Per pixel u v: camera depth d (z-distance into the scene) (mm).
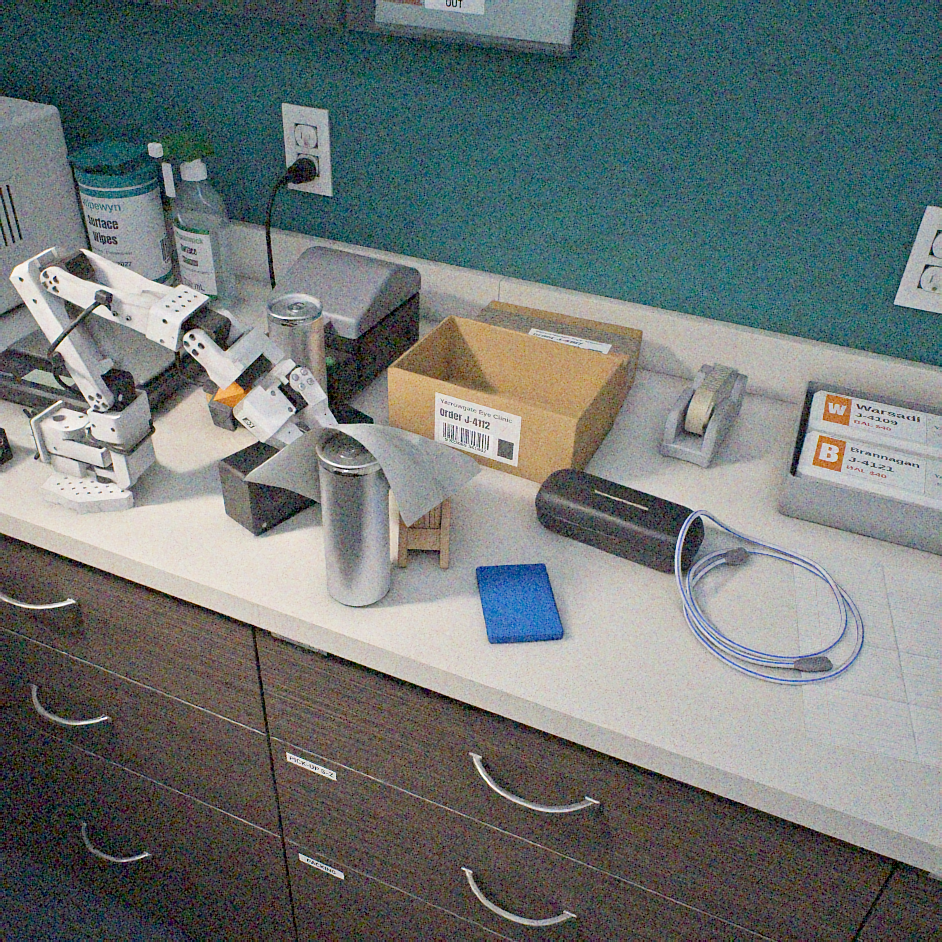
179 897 1295
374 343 1095
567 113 1068
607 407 1009
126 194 1215
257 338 802
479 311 1234
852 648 790
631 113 1039
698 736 708
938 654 788
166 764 1090
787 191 1017
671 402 1116
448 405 969
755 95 978
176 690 987
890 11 891
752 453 1032
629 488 891
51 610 966
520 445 954
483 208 1175
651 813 777
